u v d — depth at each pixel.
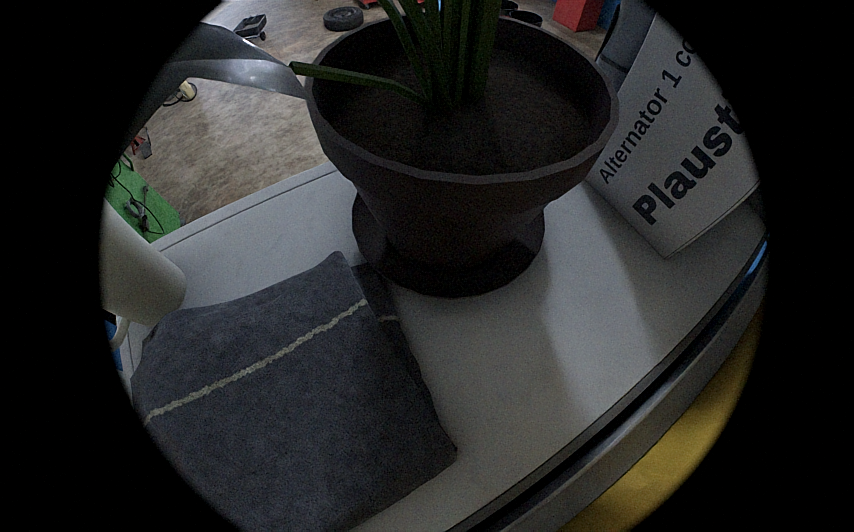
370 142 0.166
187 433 0.179
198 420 0.187
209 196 2.356
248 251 0.291
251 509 0.166
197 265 0.282
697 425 0.197
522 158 0.161
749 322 0.269
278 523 0.164
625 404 0.230
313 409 0.208
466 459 0.212
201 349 0.214
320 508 0.175
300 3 4.391
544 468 0.208
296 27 3.879
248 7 4.520
